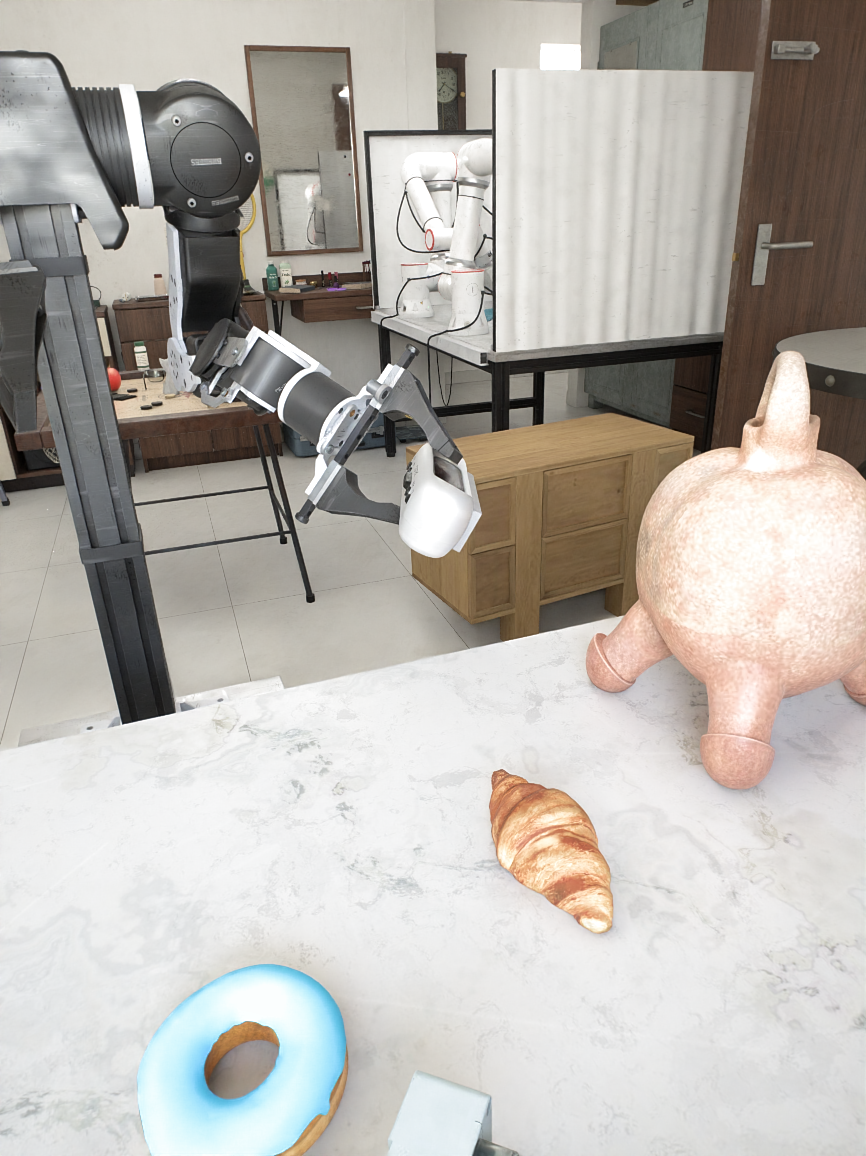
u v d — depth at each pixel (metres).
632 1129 0.355
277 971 0.397
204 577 2.719
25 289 0.380
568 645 0.756
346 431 0.684
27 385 0.348
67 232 0.720
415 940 0.453
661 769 0.583
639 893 0.478
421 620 2.367
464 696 0.682
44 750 0.633
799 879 0.483
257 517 3.260
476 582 2.033
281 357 0.689
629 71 2.225
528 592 2.118
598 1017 0.405
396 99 3.904
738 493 0.536
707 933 0.450
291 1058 0.356
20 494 3.672
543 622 2.327
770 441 0.543
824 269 2.226
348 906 0.477
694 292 2.551
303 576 2.479
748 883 0.482
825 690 0.670
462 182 2.761
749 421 0.573
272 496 2.804
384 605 2.469
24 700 2.042
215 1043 0.376
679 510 0.569
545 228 2.325
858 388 1.666
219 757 0.616
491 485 1.939
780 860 0.498
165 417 2.025
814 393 2.381
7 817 0.562
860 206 2.181
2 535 3.177
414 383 0.656
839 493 0.519
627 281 2.459
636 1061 0.384
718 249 2.516
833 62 2.002
